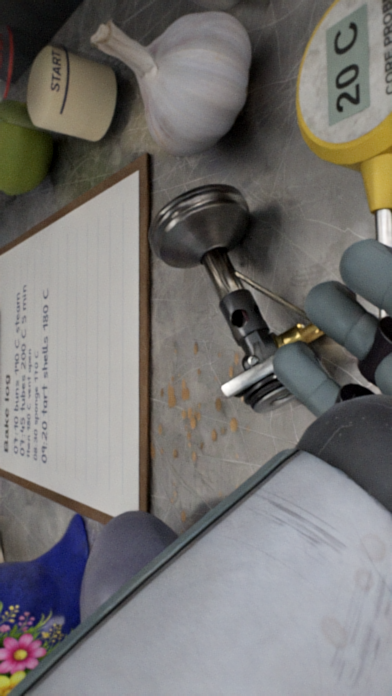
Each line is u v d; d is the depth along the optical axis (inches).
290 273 9.27
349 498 2.24
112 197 14.38
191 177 11.72
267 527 2.21
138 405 12.98
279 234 9.51
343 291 6.19
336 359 8.43
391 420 2.45
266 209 9.80
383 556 2.13
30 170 17.23
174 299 12.12
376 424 2.45
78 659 2.05
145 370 12.82
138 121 13.66
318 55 7.70
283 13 9.59
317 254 8.80
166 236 9.25
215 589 2.06
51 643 13.38
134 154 13.78
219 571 2.11
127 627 2.07
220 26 9.24
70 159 17.10
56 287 17.35
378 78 6.88
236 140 10.53
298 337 8.41
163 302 12.49
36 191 19.51
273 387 8.16
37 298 18.71
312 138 7.78
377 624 2.01
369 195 7.28
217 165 11.00
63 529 16.73
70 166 17.08
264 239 9.82
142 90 9.93
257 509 2.30
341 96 7.33
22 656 12.85
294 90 9.32
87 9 16.37
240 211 9.40
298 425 9.03
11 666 12.67
